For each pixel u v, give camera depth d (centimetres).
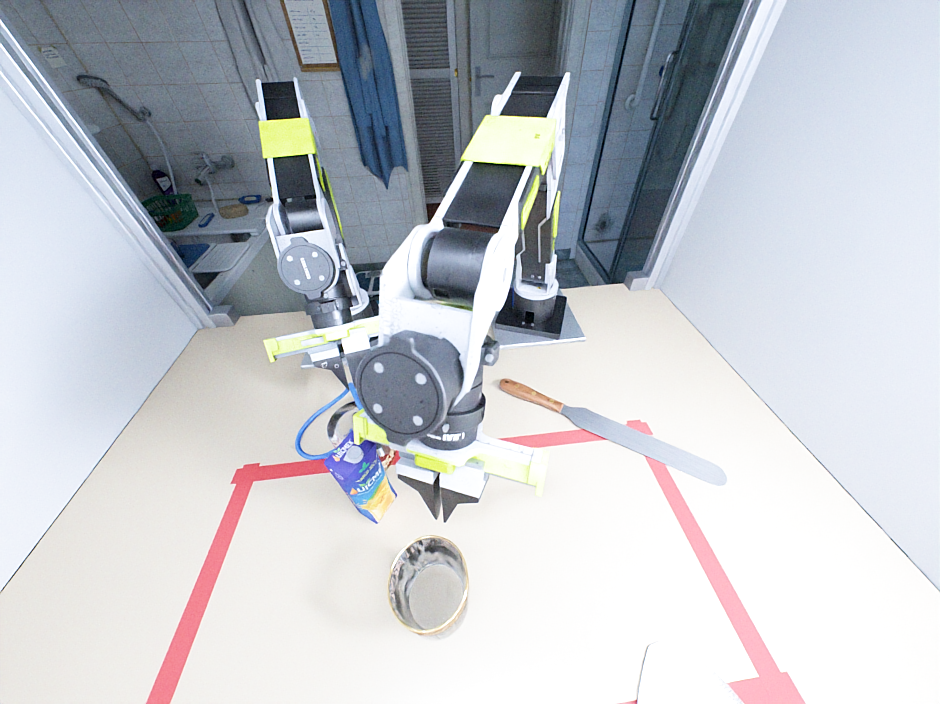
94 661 36.4
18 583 41.7
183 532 45.5
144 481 50.7
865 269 43.1
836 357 47.3
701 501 47.0
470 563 42.1
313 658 36.1
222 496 48.8
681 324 74.4
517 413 58.2
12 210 45.8
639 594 39.5
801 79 48.4
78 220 53.8
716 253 66.0
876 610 38.2
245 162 192.0
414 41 259.9
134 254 62.8
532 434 55.2
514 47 257.8
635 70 182.4
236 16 148.4
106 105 167.4
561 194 224.4
